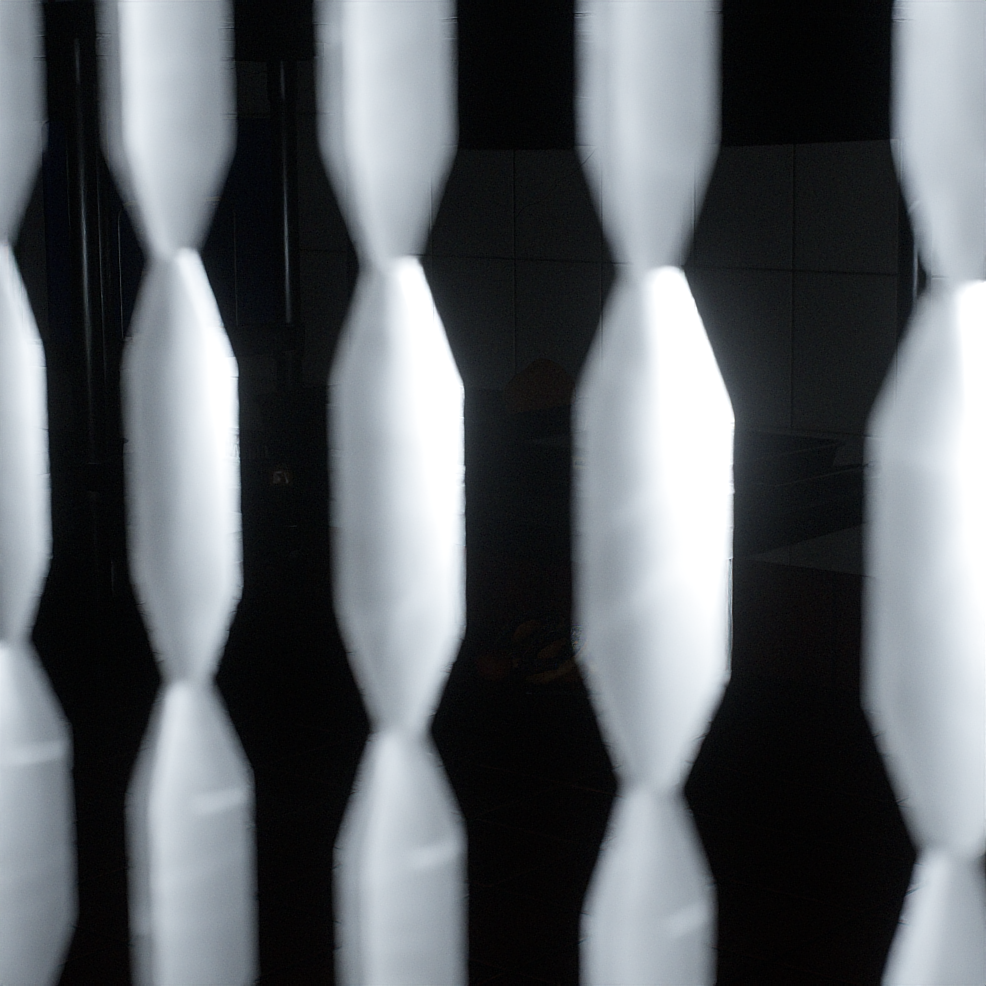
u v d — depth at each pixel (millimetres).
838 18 2619
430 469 104
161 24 111
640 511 96
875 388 2954
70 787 2646
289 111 3451
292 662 3235
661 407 95
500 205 3307
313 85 3510
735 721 2901
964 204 85
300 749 2793
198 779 117
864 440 2974
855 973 2054
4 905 127
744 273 3058
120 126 111
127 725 2911
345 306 3526
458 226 3362
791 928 2168
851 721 2894
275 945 2137
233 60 3506
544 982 2045
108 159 3203
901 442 88
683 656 96
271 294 3530
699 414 95
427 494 105
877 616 91
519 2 2451
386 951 108
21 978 129
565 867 2349
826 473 2822
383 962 108
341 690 3083
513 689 3075
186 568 115
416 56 103
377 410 105
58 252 3215
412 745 109
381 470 105
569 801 2573
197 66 112
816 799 2571
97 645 3077
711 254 3088
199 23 112
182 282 113
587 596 100
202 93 113
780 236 3015
